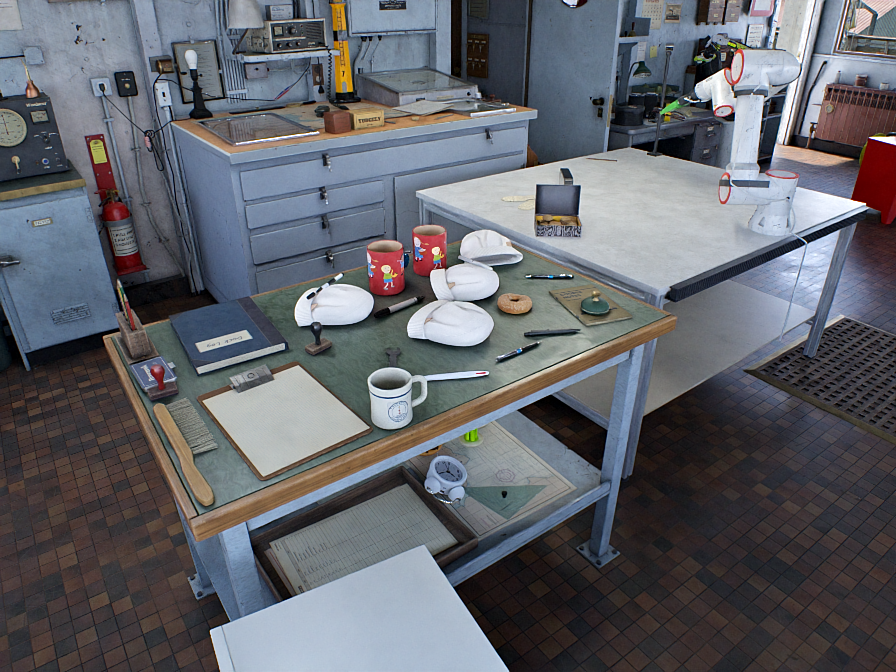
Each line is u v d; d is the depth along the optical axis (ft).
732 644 5.584
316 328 4.558
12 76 9.336
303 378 4.317
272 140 8.932
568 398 7.830
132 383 4.303
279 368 4.442
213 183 9.468
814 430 8.310
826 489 7.319
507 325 5.005
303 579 5.060
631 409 5.611
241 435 3.769
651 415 8.651
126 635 5.693
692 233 7.571
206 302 11.848
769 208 7.446
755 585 6.146
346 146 9.407
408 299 5.428
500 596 6.089
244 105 11.578
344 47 11.355
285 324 5.042
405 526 5.566
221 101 11.310
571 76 14.082
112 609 5.938
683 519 6.947
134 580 6.244
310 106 11.517
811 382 9.269
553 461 6.372
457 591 6.145
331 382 4.301
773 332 9.111
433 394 4.169
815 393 9.039
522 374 4.375
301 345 4.746
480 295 5.315
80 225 9.331
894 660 5.381
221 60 11.026
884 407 8.686
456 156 10.625
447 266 6.059
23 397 9.094
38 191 8.787
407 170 10.171
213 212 9.921
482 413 4.146
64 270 9.445
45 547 6.604
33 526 6.867
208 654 5.539
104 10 9.696
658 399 7.653
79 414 8.727
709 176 9.870
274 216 9.154
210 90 11.106
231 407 4.022
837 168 20.613
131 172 10.902
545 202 7.677
